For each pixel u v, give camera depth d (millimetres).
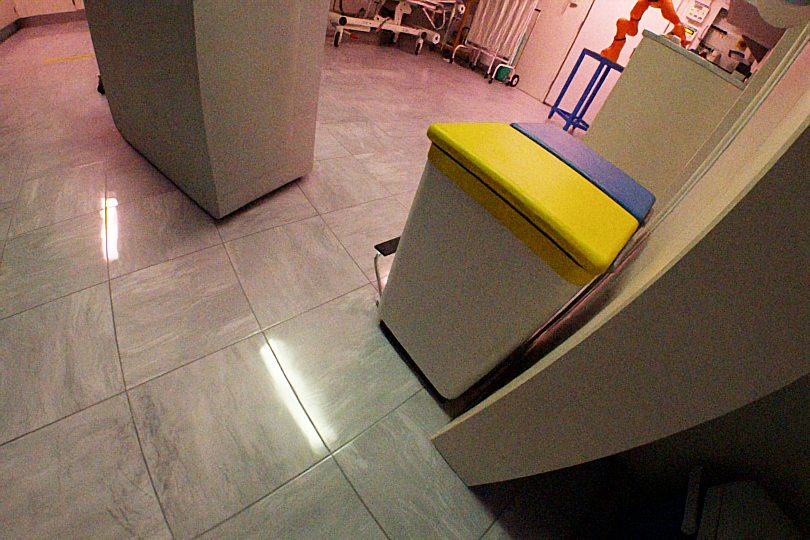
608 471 584
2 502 236
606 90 2899
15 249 506
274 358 588
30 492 268
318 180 1044
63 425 355
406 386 631
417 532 438
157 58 522
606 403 244
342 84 1847
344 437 524
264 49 574
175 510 352
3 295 432
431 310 519
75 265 552
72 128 869
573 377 266
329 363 618
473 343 462
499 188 335
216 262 698
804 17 193
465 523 465
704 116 989
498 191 338
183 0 393
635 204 422
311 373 591
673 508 403
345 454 503
